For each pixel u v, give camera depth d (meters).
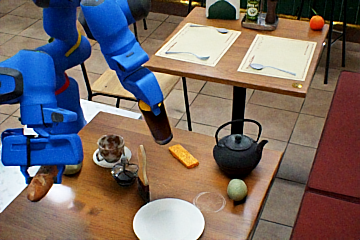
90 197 1.648
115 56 1.286
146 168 1.763
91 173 1.743
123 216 1.580
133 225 1.524
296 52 2.443
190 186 1.688
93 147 1.859
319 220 1.982
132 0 1.329
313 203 2.058
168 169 1.758
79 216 1.580
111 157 1.745
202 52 2.448
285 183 2.859
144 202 1.629
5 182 1.901
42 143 1.319
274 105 3.496
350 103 2.646
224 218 1.571
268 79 2.243
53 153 1.314
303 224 1.966
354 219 1.986
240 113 2.704
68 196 1.652
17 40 4.312
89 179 1.718
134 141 1.886
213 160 1.796
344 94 2.717
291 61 2.372
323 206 2.044
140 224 1.535
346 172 2.210
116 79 2.852
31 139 1.309
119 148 1.739
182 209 1.589
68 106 2.022
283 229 2.582
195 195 1.654
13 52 4.138
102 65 3.958
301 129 3.270
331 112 2.584
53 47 1.906
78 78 3.800
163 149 1.847
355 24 4.024
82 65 2.670
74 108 2.041
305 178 2.892
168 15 4.714
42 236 1.515
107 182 1.706
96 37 1.276
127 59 1.267
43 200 1.638
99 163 1.763
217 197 1.646
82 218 1.573
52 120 1.290
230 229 1.534
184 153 1.804
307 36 2.584
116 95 2.732
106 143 1.805
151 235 1.508
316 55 2.420
